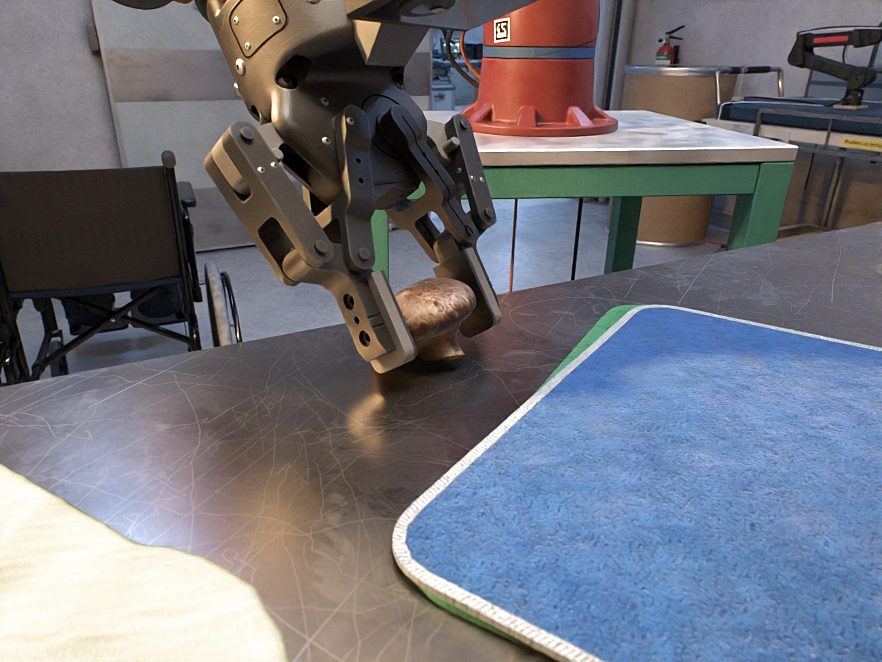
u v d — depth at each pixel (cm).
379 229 69.0
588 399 25.5
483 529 18.7
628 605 16.3
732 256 44.6
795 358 29.3
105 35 293.9
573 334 32.5
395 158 29.1
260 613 16.2
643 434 23.3
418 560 17.5
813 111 271.8
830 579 17.3
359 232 26.2
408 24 25.3
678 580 17.1
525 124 76.8
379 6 22.6
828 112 266.8
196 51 312.4
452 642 15.8
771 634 15.6
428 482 21.5
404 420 24.9
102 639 15.6
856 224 335.4
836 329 33.5
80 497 20.6
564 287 38.7
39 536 18.7
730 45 377.5
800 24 342.5
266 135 25.8
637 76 349.9
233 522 19.6
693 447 22.6
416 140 29.3
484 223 31.6
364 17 23.4
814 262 43.6
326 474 21.8
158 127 316.1
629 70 355.9
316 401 26.1
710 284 39.4
